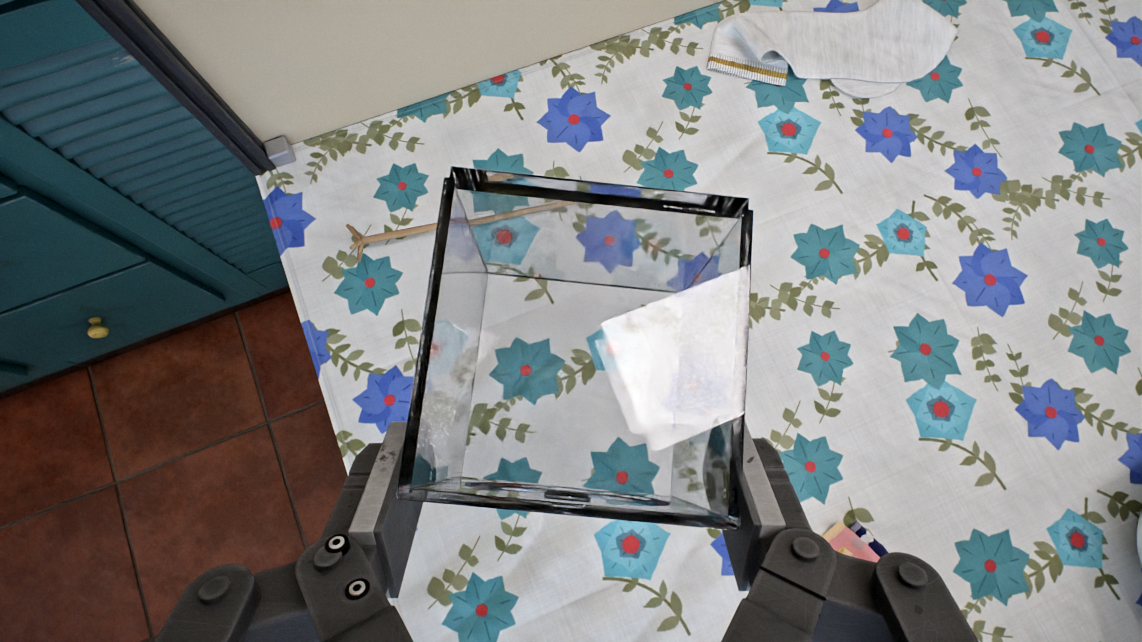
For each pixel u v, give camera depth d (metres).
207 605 0.105
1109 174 0.574
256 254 1.119
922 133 0.580
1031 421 0.515
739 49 0.594
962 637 0.102
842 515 0.493
